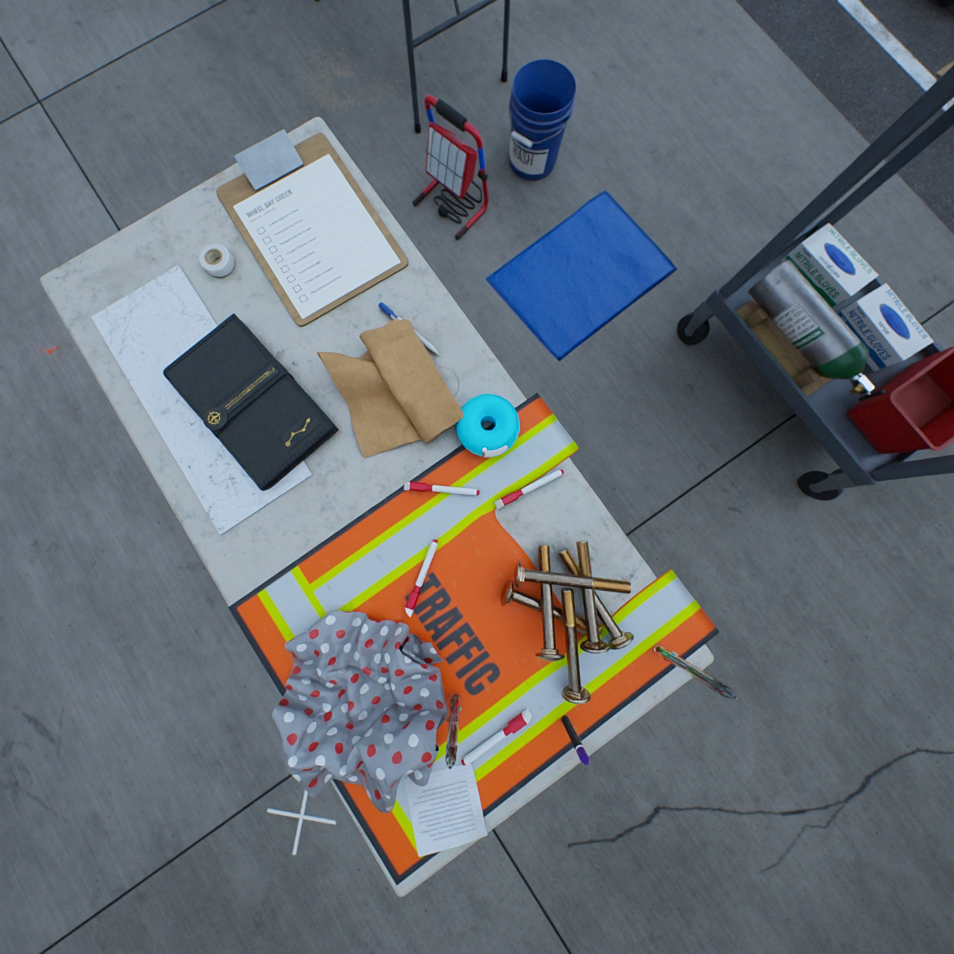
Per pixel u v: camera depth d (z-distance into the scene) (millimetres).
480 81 1464
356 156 1426
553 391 1307
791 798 1144
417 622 496
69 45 1493
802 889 1114
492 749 477
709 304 1130
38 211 1403
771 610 1213
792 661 1193
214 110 1453
